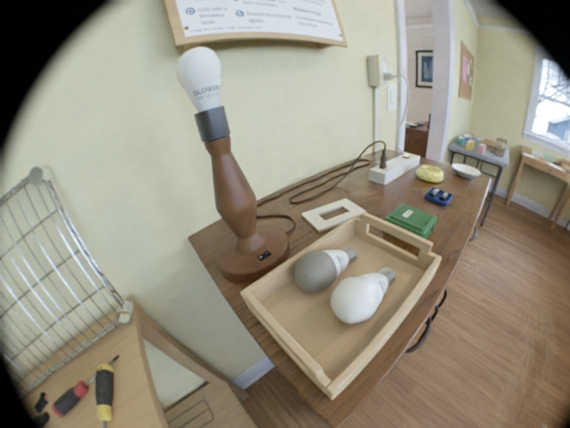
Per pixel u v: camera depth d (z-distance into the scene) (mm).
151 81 256
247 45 326
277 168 554
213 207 483
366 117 688
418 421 715
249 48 332
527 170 1673
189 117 344
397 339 224
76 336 326
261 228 397
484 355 856
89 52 146
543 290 1011
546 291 994
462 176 555
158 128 314
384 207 450
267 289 285
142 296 439
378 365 205
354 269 313
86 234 293
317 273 254
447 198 454
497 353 834
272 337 251
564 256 1165
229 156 253
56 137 180
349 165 691
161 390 599
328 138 621
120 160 291
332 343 229
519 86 1207
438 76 1084
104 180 284
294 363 221
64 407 167
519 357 761
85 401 202
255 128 454
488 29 1029
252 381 985
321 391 193
